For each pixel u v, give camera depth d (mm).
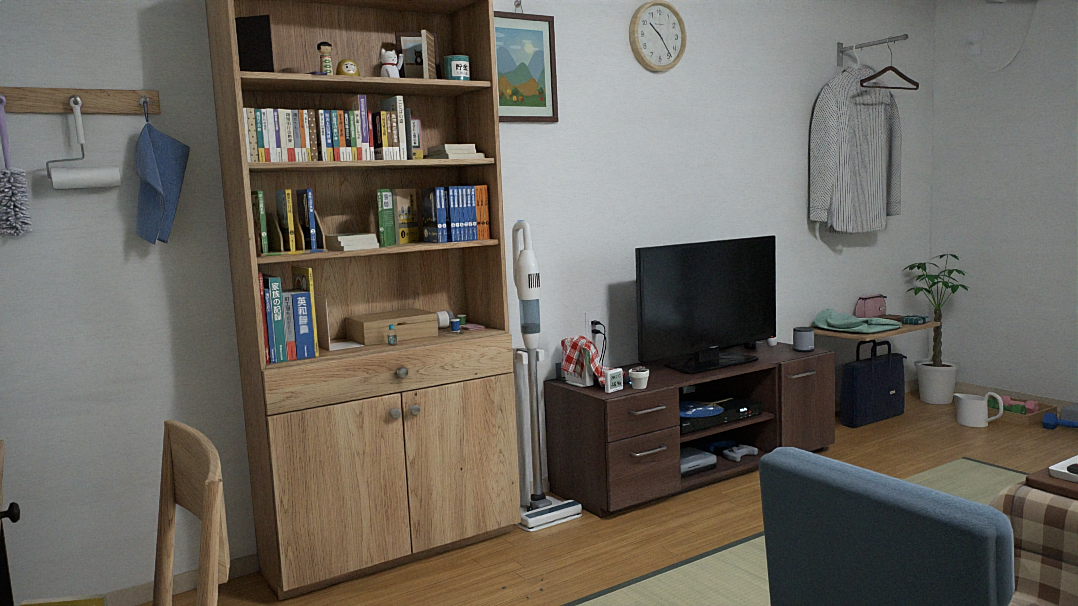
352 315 2653
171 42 2305
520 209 2971
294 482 2302
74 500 2276
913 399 4214
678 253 3086
